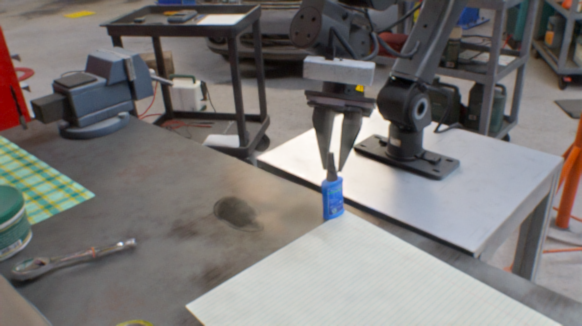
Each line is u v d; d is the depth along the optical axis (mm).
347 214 793
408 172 892
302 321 602
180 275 688
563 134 2946
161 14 2710
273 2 3648
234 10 2656
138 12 2666
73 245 762
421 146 909
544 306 603
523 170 876
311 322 600
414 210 788
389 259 692
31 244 771
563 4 3554
